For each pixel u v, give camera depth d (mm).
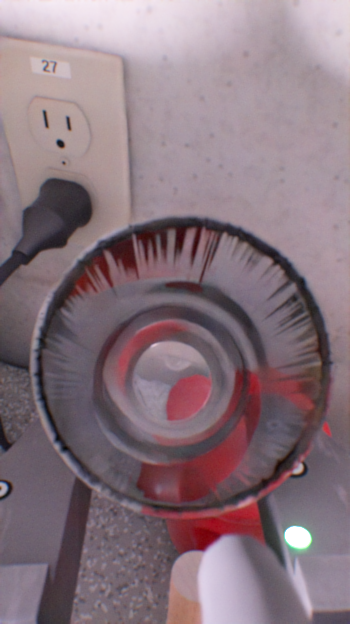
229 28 212
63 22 233
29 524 134
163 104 244
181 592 227
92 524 357
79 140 264
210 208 275
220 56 221
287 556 125
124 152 263
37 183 296
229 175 258
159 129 254
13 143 282
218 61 222
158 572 336
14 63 249
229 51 218
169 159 263
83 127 258
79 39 236
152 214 291
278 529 135
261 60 216
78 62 238
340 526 131
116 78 237
